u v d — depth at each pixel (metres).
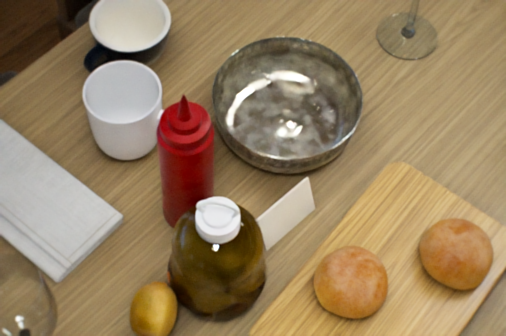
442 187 1.051
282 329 0.954
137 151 1.040
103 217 1.020
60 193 1.033
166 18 1.104
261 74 1.136
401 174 1.058
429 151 1.098
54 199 1.029
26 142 1.066
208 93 1.128
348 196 1.061
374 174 1.078
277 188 1.062
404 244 1.011
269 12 1.199
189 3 1.201
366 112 1.123
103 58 1.149
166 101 1.119
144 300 0.935
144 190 1.053
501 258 1.007
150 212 1.039
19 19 2.149
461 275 0.960
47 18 2.154
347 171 1.078
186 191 0.953
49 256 0.997
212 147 0.921
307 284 0.981
